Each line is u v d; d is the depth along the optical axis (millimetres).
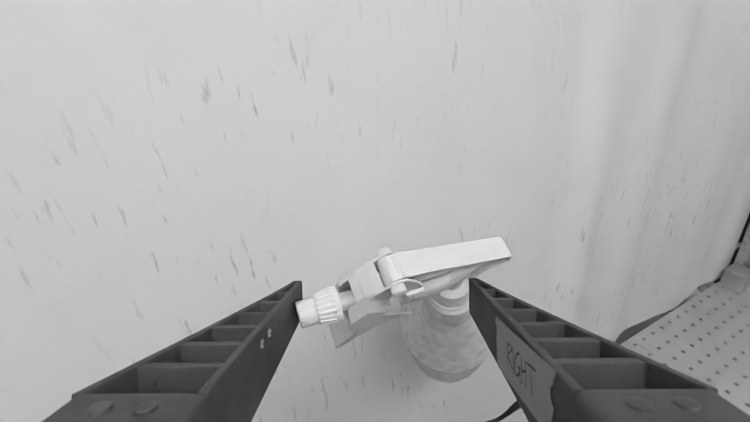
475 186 415
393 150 341
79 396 89
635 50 452
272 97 281
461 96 363
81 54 223
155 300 293
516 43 367
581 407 84
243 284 330
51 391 289
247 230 314
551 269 544
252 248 322
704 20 503
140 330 299
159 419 80
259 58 268
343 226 345
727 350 683
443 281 183
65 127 234
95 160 245
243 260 322
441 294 205
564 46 403
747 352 677
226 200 298
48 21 213
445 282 184
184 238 288
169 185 271
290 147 299
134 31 233
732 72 572
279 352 151
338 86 298
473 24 342
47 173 240
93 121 237
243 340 131
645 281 702
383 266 166
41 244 256
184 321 309
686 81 533
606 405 81
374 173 340
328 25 279
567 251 535
